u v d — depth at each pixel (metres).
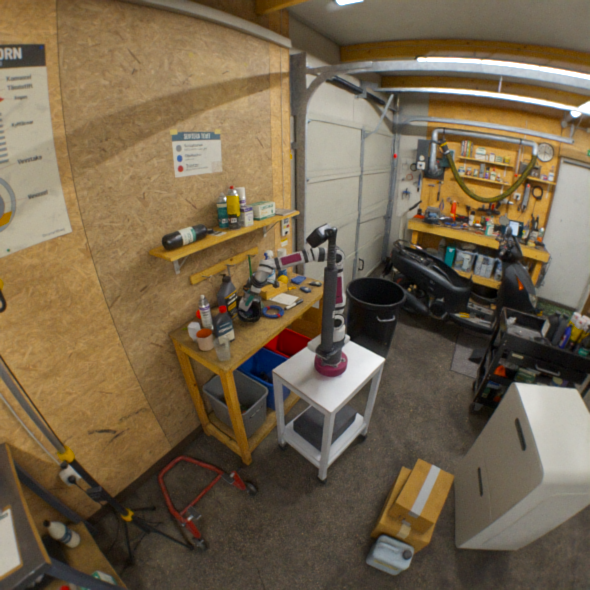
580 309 2.943
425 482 1.112
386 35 1.656
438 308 2.736
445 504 1.315
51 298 0.860
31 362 0.823
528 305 2.084
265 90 1.460
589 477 0.597
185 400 1.627
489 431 1.184
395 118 3.484
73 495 1.025
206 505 1.376
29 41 0.492
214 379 1.738
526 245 2.735
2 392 0.725
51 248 0.820
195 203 1.335
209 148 1.294
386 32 1.600
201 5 0.890
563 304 3.161
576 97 1.726
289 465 1.638
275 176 1.783
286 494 1.463
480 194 3.298
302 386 1.287
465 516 1.110
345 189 2.718
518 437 0.903
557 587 0.714
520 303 2.102
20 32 0.455
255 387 1.735
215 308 1.622
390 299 2.406
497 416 1.144
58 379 0.933
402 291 2.232
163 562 1.045
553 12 0.771
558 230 2.896
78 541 0.905
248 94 1.370
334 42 1.902
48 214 0.775
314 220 2.375
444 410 1.952
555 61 1.149
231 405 1.328
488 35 1.281
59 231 0.827
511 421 0.998
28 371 0.815
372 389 1.538
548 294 3.277
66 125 0.724
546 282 3.243
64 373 0.954
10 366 0.749
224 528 1.261
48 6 0.478
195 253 1.428
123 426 1.264
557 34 0.947
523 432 0.877
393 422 1.903
